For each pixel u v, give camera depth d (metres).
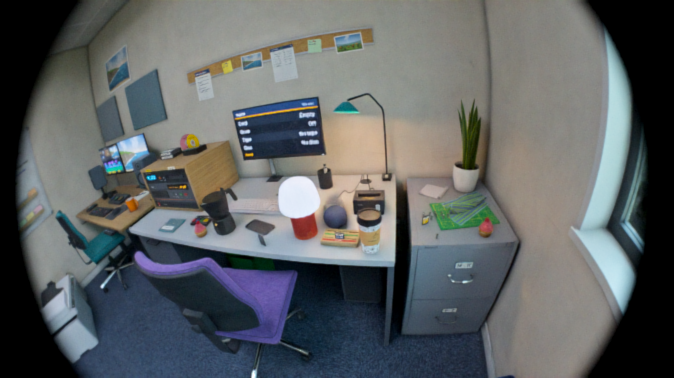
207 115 1.554
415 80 1.179
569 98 0.451
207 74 1.392
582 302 0.364
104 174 2.035
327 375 1.046
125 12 1.225
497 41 0.864
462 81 1.113
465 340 1.075
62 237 1.400
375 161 1.452
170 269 0.566
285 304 1.010
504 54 0.831
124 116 1.752
